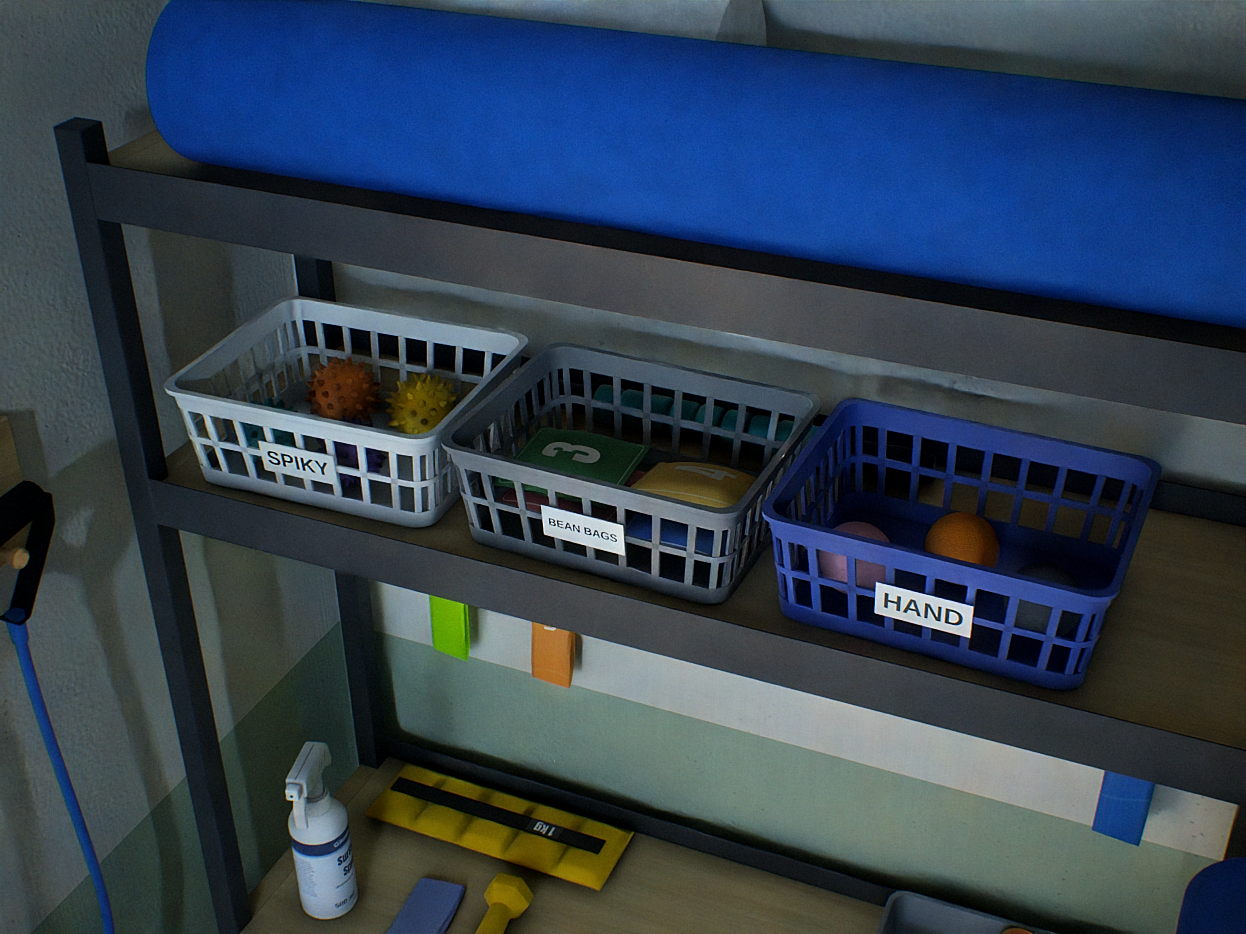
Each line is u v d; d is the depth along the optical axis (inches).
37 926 63.33
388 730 83.74
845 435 56.17
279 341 63.84
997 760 68.15
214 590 70.06
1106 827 64.98
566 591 53.23
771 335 45.11
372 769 81.67
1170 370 40.79
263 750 76.69
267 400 59.73
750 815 75.85
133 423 57.94
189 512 59.09
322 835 70.00
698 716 74.07
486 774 80.13
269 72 48.47
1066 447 53.27
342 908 72.64
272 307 63.17
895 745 70.06
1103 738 47.25
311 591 77.89
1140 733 46.63
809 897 73.76
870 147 41.81
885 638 50.31
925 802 70.96
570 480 51.63
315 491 57.51
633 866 75.56
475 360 67.28
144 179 51.91
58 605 60.49
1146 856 67.40
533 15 52.00
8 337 55.16
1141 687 48.76
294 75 48.15
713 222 44.80
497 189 47.23
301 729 79.71
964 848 71.35
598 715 76.74
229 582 71.03
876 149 41.76
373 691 79.57
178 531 61.57
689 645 52.16
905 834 72.39
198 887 73.74
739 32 51.55
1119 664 49.77
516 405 64.93
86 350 59.05
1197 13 50.25
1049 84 41.52
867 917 72.66
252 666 74.24
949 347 43.02
